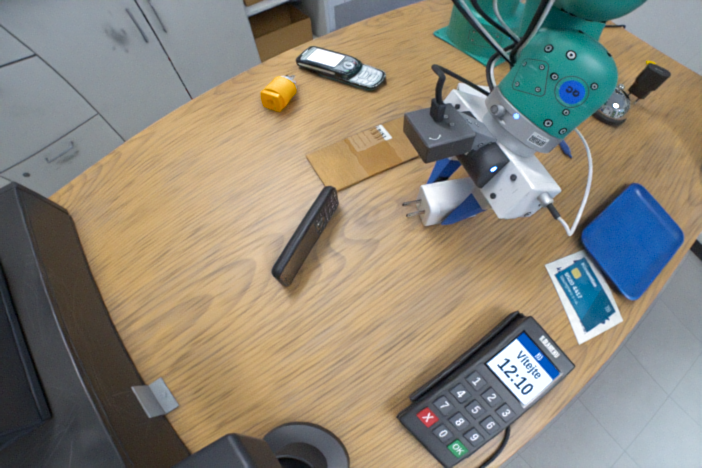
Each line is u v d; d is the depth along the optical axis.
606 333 0.354
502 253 0.392
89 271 0.372
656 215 0.408
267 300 0.371
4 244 0.287
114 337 0.334
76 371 0.242
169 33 1.072
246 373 0.341
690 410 1.091
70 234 0.376
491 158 0.278
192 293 0.372
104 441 0.221
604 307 0.364
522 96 0.245
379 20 0.558
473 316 0.365
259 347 0.352
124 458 0.220
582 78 0.211
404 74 0.499
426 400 0.300
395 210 0.412
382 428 0.321
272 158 0.439
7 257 0.282
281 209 0.412
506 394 0.292
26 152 1.037
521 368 0.298
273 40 1.526
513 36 0.261
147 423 0.278
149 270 0.382
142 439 0.254
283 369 0.344
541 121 0.248
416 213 0.381
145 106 1.271
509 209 0.285
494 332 0.338
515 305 0.369
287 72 0.502
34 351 0.247
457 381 0.301
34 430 0.223
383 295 0.374
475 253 0.392
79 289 0.325
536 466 1.037
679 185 0.435
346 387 0.338
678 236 0.390
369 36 0.538
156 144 0.453
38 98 0.936
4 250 0.284
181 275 0.380
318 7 1.477
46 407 0.225
